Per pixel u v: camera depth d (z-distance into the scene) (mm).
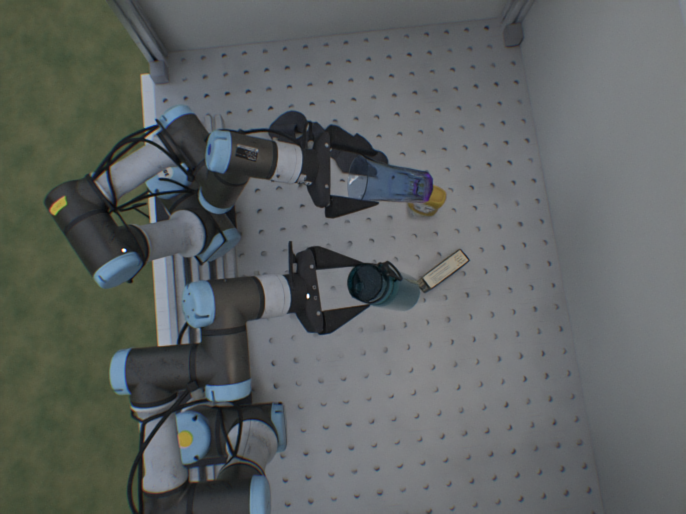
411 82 1343
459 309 1257
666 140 833
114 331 2073
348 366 1234
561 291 1265
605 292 1074
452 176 1306
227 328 722
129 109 2212
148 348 740
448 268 1182
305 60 1350
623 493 1094
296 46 1355
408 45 1358
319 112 1329
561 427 1217
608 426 1125
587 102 1059
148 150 881
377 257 1274
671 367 886
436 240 1281
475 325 1251
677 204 824
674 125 810
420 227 1286
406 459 1204
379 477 1198
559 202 1236
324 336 1245
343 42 1358
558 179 1228
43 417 2021
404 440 1210
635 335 983
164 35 1277
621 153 960
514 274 1270
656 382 934
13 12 2274
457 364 1237
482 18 1366
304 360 1236
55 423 2018
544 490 1196
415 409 1221
